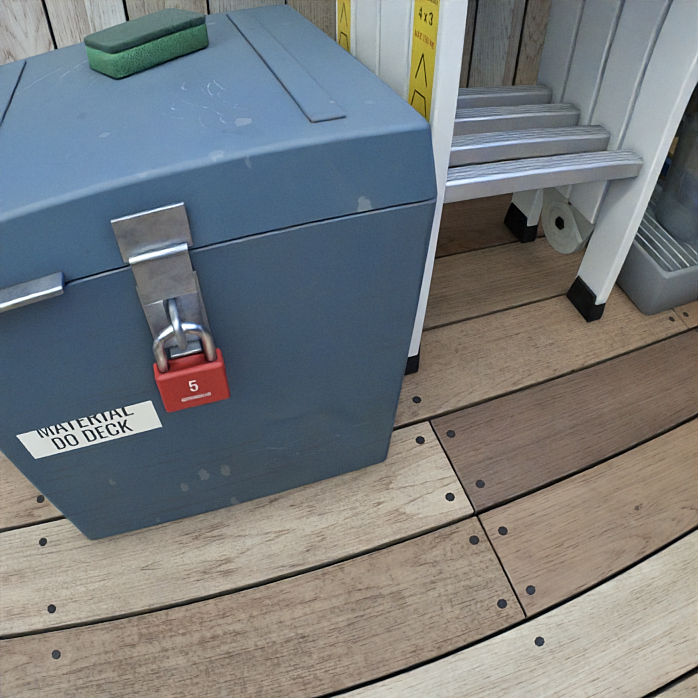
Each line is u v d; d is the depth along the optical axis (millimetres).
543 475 633
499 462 648
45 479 471
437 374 735
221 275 358
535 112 648
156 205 308
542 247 903
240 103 349
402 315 449
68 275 318
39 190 293
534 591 542
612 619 511
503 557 571
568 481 625
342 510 617
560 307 811
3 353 344
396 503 620
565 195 759
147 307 349
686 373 721
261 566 577
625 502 601
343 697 483
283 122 327
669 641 486
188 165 299
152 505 566
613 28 549
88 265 318
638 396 699
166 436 477
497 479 633
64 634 520
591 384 716
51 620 529
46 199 286
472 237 919
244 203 325
